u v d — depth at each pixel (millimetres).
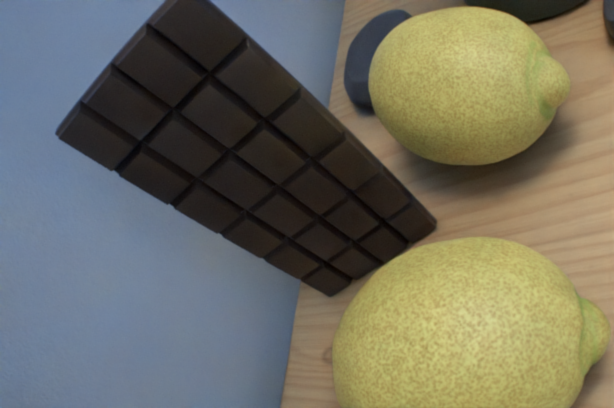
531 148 208
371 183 192
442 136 186
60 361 171
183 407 213
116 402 187
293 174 182
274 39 336
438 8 304
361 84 280
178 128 153
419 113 187
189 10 125
